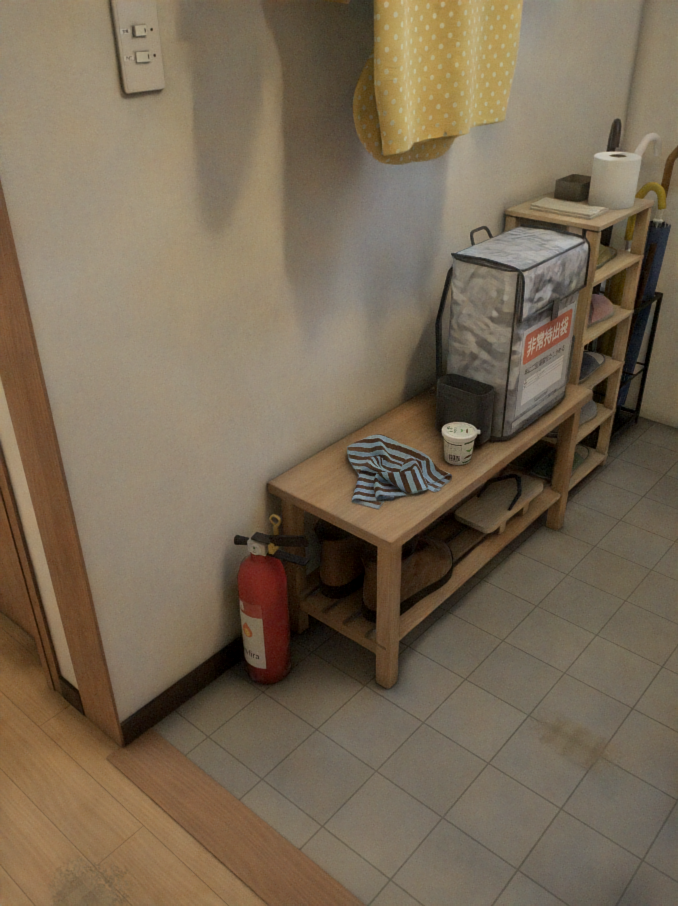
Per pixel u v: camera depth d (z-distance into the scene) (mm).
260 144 1440
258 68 1382
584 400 2095
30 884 1438
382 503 1682
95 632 1526
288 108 1462
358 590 1914
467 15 1423
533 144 2150
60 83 1131
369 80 1410
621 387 2607
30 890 1429
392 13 1296
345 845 1494
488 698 1790
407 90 1401
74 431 1341
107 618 1538
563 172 2327
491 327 1769
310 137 1527
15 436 1405
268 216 1512
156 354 1418
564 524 2342
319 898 1406
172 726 1735
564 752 1664
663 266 2628
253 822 1533
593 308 2229
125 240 1294
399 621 1821
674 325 2682
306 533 1946
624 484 2518
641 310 2589
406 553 1962
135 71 1202
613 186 2089
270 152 1464
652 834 1505
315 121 1523
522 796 1578
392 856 1475
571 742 1686
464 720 1738
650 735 1698
